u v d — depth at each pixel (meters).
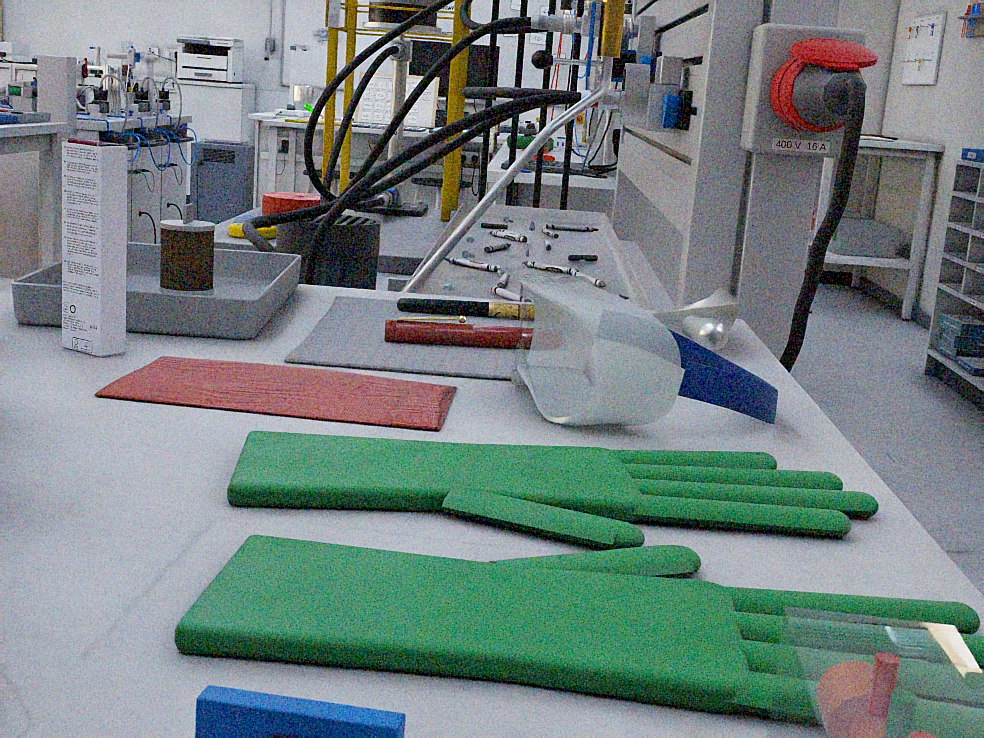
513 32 1.851
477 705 0.394
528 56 9.604
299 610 0.427
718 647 0.423
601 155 4.237
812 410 0.812
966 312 5.233
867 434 4.239
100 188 0.787
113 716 0.372
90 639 0.419
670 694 0.399
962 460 4.005
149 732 0.364
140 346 0.849
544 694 0.404
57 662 0.402
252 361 0.831
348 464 0.590
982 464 3.977
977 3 6.050
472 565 0.478
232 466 0.610
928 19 6.809
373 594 0.444
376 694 0.396
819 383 4.970
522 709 0.394
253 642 0.410
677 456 0.648
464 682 0.408
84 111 5.214
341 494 0.557
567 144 2.406
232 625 0.412
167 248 1.017
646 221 4.223
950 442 4.217
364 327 0.957
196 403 0.712
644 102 1.378
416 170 1.696
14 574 0.467
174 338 0.882
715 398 0.710
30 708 0.373
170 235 1.013
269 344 0.886
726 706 0.397
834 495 0.601
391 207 2.285
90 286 0.805
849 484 0.657
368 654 0.408
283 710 0.267
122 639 0.421
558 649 0.412
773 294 1.207
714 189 1.203
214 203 8.148
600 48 1.207
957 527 3.345
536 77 9.634
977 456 4.067
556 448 0.642
